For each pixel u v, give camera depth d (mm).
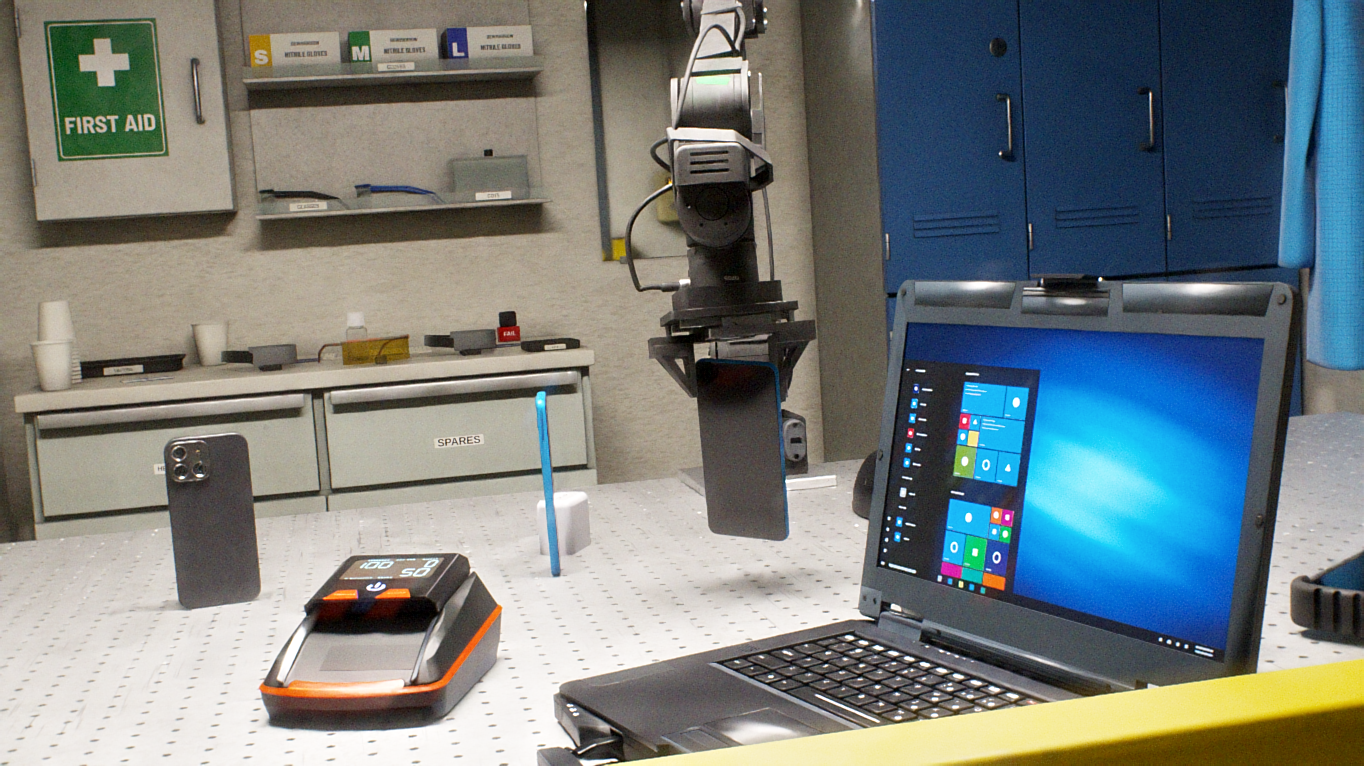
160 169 2944
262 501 2772
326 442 2802
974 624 990
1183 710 330
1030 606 950
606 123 3272
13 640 1287
